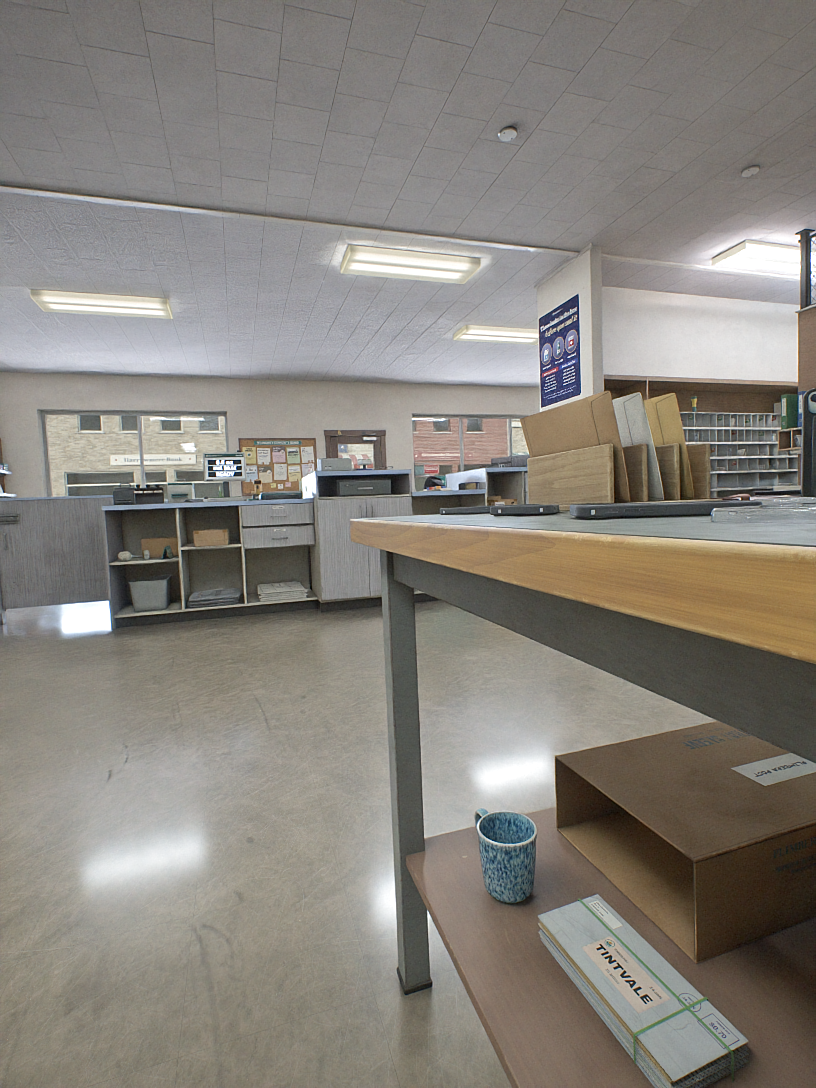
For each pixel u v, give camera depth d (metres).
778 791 0.807
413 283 5.504
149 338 6.875
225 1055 0.825
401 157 3.497
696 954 0.671
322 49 2.648
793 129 3.383
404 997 0.910
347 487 4.249
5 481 8.224
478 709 2.155
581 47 2.700
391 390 9.979
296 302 5.880
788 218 4.496
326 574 4.224
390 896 1.146
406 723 0.894
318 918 1.093
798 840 0.720
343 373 9.094
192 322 6.364
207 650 3.253
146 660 3.086
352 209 4.085
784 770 0.865
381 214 4.172
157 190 3.742
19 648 3.503
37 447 8.330
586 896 0.794
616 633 0.359
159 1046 0.844
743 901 0.692
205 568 4.638
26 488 8.310
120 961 1.008
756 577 0.203
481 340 7.285
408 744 0.897
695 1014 0.576
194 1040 0.851
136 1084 0.789
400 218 4.241
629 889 0.799
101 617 4.464
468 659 2.844
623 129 3.318
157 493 4.126
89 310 5.656
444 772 1.663
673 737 1.000
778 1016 0.602
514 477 4.850
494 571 0.413
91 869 1.274
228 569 4.695
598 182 3.866
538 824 0.975
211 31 2.524
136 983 0.959
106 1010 0.909
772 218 4.485
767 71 2.905
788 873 0.716
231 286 5.392
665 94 3.041
